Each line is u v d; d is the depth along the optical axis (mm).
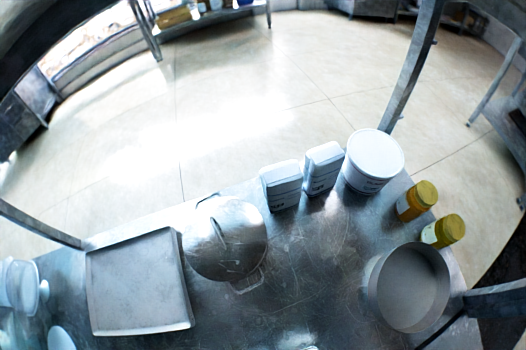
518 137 598
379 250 489
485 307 266
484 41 2229
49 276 513
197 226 457
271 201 498
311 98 1103
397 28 1775
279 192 466
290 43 1520
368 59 1318
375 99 1065
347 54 1366
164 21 1446
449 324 342
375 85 1136
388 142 516
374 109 1022
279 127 1009
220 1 1568
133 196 902
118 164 1028
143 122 1186
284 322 431
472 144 839
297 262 504
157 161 993
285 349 395
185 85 1337
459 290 376
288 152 926
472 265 544
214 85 1277
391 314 397
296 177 441
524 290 144
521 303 143
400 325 376
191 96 1247
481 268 523
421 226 499
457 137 875
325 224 546
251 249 421
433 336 345
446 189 737
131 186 935
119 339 412
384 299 420
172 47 1850
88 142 1204
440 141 873
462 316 332
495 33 1812
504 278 451
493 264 508
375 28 1722
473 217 644
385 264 466
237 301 469
